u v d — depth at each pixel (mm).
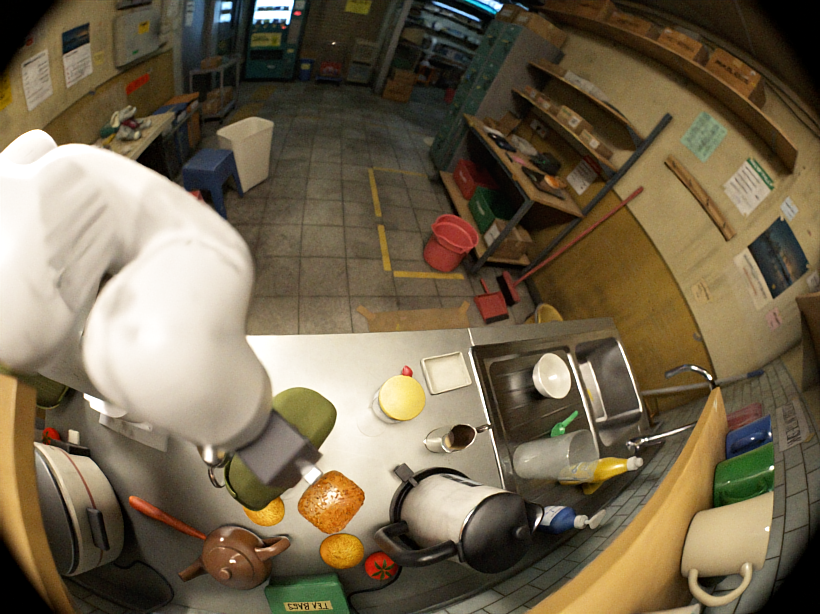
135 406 62
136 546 168
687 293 919
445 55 5076
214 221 116
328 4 2438
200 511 279
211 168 1207
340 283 1607
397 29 2716
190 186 1268
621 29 627
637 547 79
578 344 779
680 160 818
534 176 1498
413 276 1813
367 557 334
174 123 1318
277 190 1845
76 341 156
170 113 958
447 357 594
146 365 60
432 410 523
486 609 231
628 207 1233
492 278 2068
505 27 1344
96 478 171
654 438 542
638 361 1215
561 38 1206
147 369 61
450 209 2375
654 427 855
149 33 531
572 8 863
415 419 503
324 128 2564
